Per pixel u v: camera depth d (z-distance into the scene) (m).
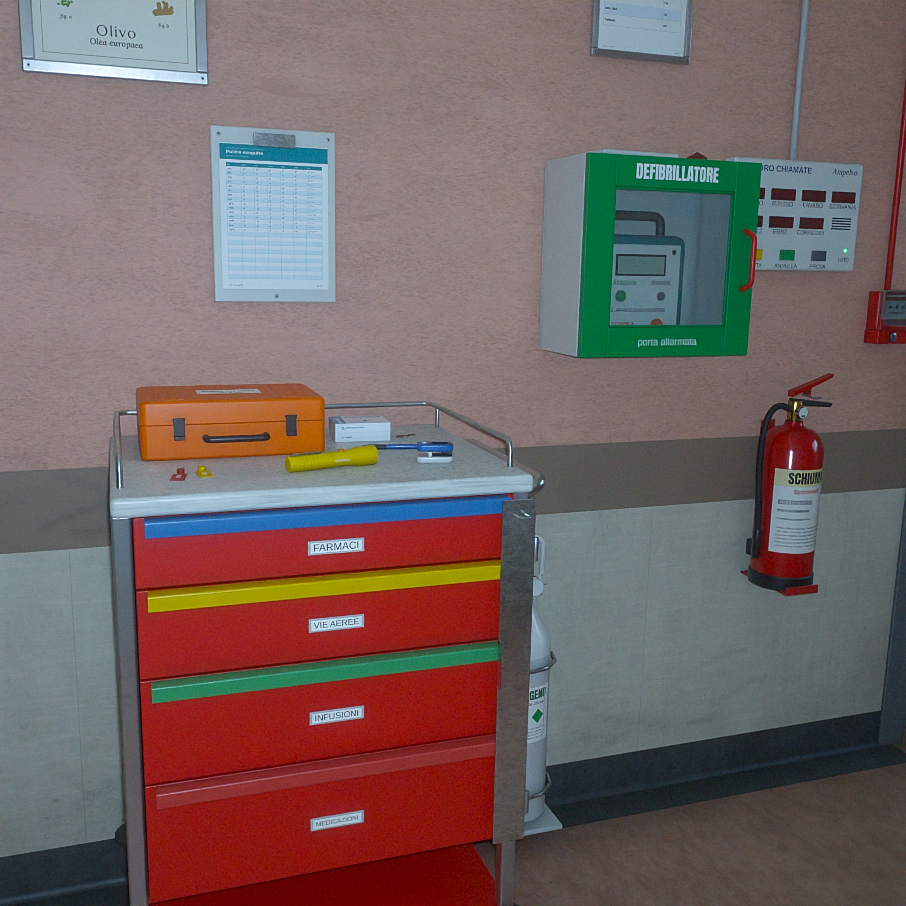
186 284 1.864
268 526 1.417
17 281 1.766
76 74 1.724
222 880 1.527
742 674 2.495
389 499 1.487
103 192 1.786
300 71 1.860
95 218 1.789
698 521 2.360
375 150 1.936
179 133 1.810
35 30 1.694
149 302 1.848
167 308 1.861
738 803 2.393
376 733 1.568
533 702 2.111
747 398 2.342
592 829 2.271
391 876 1.820
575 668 2.322
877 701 2.671
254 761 1.507
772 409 2.246
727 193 1.986
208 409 1.616
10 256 1.755
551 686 2.310
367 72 1.902
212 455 1.633
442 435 1.897
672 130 2.143
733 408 2.335
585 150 2.084
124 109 1.771
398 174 1.960
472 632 1.591
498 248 2.060
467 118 1.985
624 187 1.907
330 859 1.583
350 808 1.578
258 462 1.613
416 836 1.629
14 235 1.750
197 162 1.830
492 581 1.586
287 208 1.889
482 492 1.537
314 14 1.849
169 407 1.594
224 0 1.792
